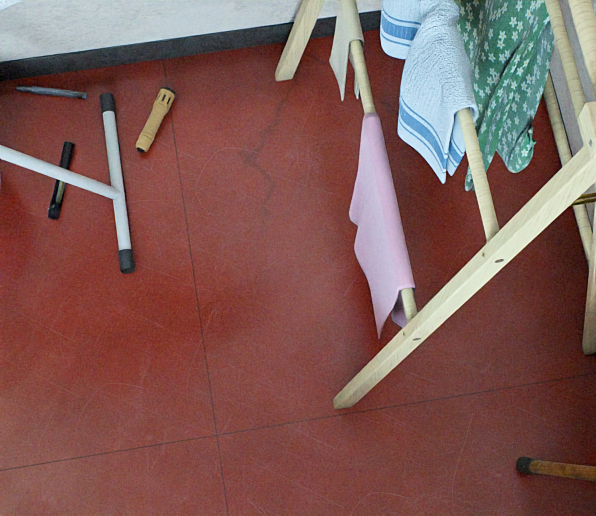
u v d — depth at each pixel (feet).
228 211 6.801
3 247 6.697
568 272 6.718
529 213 3.895
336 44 6.092
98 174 6.863
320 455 6.331
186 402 6.414
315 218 6.798
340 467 6.311
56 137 6.938
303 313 6.601
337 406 6.361
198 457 6.313
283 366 6.494
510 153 5.940
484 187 4.338
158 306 6.597
